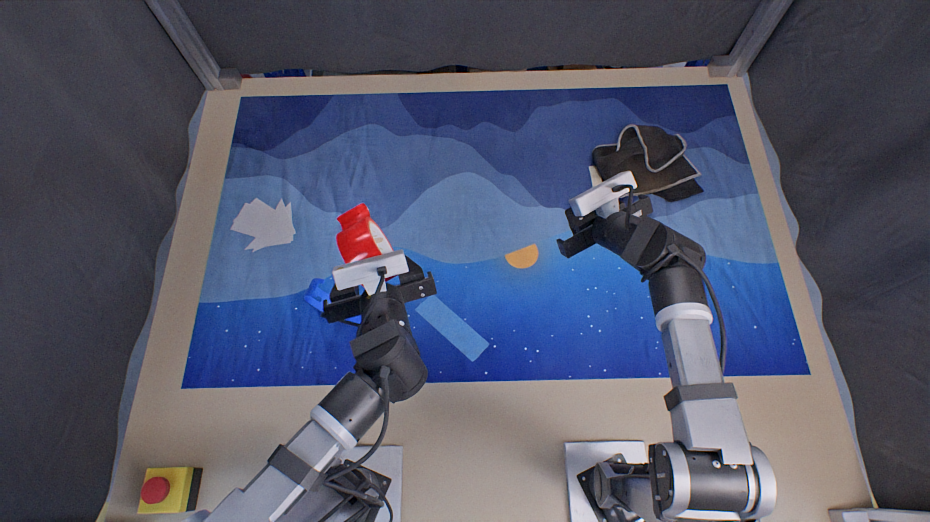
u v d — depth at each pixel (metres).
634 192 1.086
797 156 1.059
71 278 0.820
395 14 1.104
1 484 0.688
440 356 0.965
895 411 0.822
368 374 0.539
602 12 1.114
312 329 0.990
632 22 1.133
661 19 1.118
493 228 1.073
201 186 1.127
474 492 0.871
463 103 1.208
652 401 0.927
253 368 0.961
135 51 1.006
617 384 0.940
